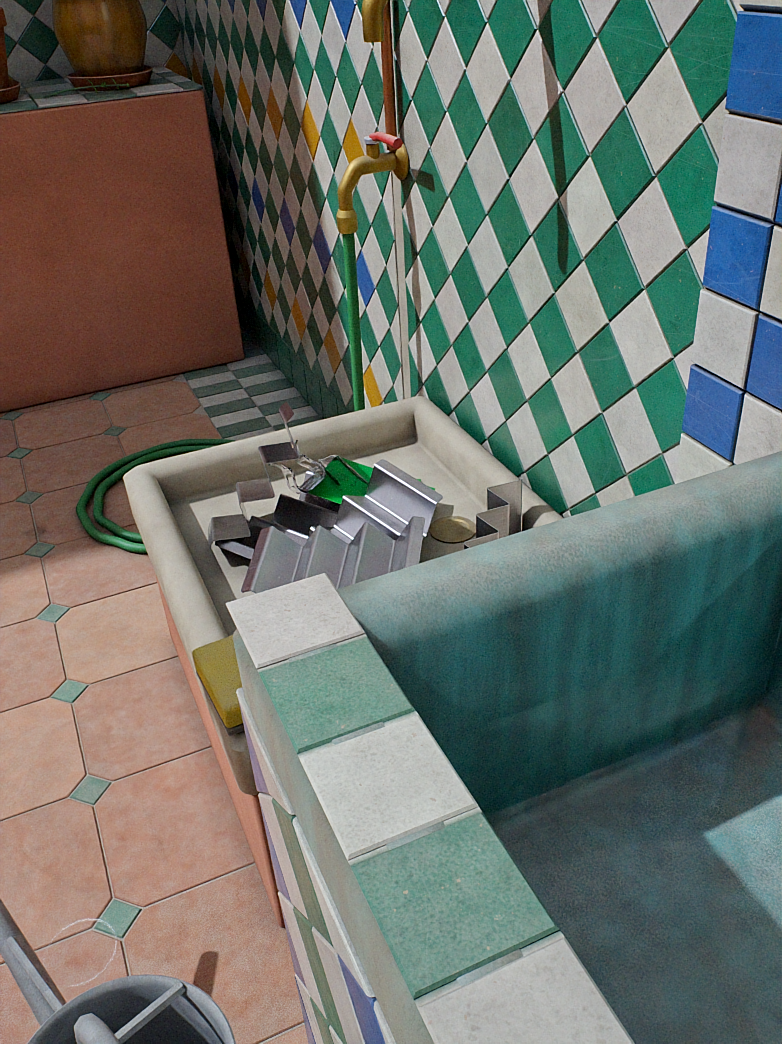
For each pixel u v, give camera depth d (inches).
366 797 14.77
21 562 62.50
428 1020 11.76
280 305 80.09
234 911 39.61
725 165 24.42
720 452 27.66
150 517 44.32
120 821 43.91
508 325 43.37
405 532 40.35
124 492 69.60
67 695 51.36
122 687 51.67
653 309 33.26
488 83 39.24
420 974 12.27
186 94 75.53
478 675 20.16
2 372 80.35
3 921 31.88
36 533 65.59
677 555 20.97
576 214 35.94
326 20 53.61
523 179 38.76
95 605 58.07
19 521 66.88
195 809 44.27
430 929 12.80
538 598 19.84
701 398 27.79
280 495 46.94
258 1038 35.05
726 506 21.63
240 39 69.98
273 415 78.99
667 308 32.43
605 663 21.84
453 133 43.27
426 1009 11.88
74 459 74.32
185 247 81.54
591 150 34.03
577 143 34.62
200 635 36.75
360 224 57.45
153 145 76.38
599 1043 11.41
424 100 45.07
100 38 73.69
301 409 79.67
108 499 68.87
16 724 49.69
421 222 49.18
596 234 35.10
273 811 20.17
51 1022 27.19
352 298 51.81
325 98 57.13
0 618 57.49
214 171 79.42
